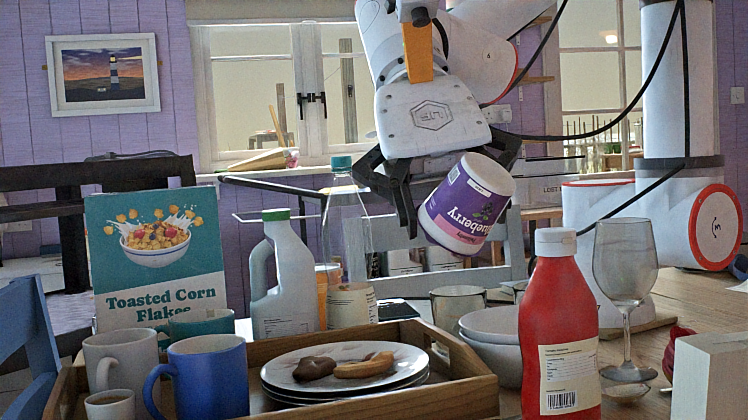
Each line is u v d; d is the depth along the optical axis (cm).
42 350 102.9
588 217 110.6
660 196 99.6
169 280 101.1
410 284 162.5
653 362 95.5
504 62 85.9
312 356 92.0
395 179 67.3
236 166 307.9
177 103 309.6
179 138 310.8
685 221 96.4
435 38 77.5
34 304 102.0
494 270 165.9
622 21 371.3
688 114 95.9
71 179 168.2
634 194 105.4
